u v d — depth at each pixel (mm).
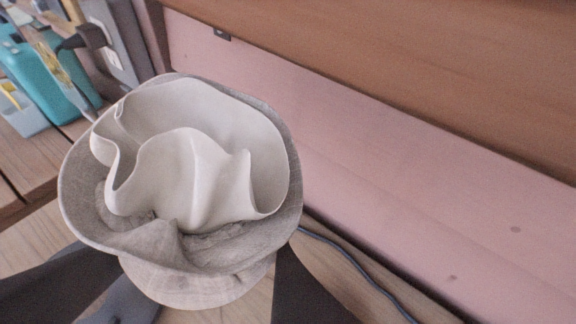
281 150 121
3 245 336
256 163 130
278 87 291
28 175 453
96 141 106
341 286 323
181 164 113
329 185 337
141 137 122
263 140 129
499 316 279
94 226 96
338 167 313
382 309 309
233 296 127
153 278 117
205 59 341
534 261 217
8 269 318
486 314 287
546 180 185
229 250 100
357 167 278
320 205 366
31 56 436
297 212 116
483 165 205
